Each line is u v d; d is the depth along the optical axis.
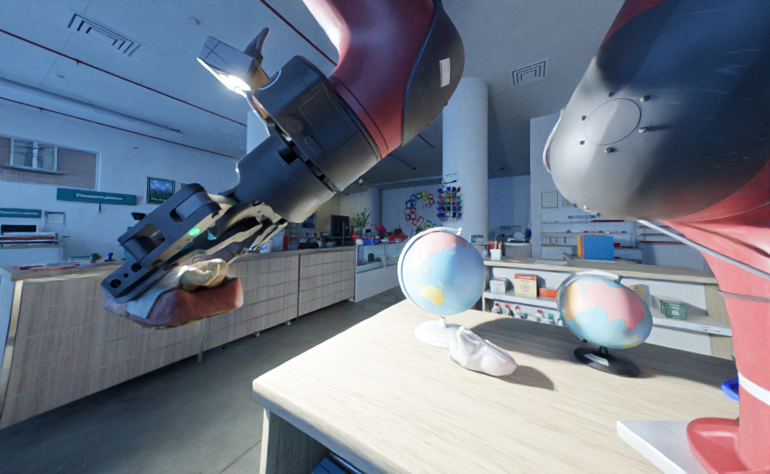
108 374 1.779
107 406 1.750
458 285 0.494
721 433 0.285
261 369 2.106
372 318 0.692
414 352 0.502
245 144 8.438
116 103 6.001
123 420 1.618
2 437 1.576
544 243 6.131
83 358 1.693
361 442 0.294
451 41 0.201
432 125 6.765
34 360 1.557
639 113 0.169
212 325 2.283
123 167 7.833
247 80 0.213
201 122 6.821
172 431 1.510
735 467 0.260
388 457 0.275
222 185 10.084
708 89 0.152
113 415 1.666
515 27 3.610
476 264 0.517
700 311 1.649
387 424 0.319
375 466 0.281
